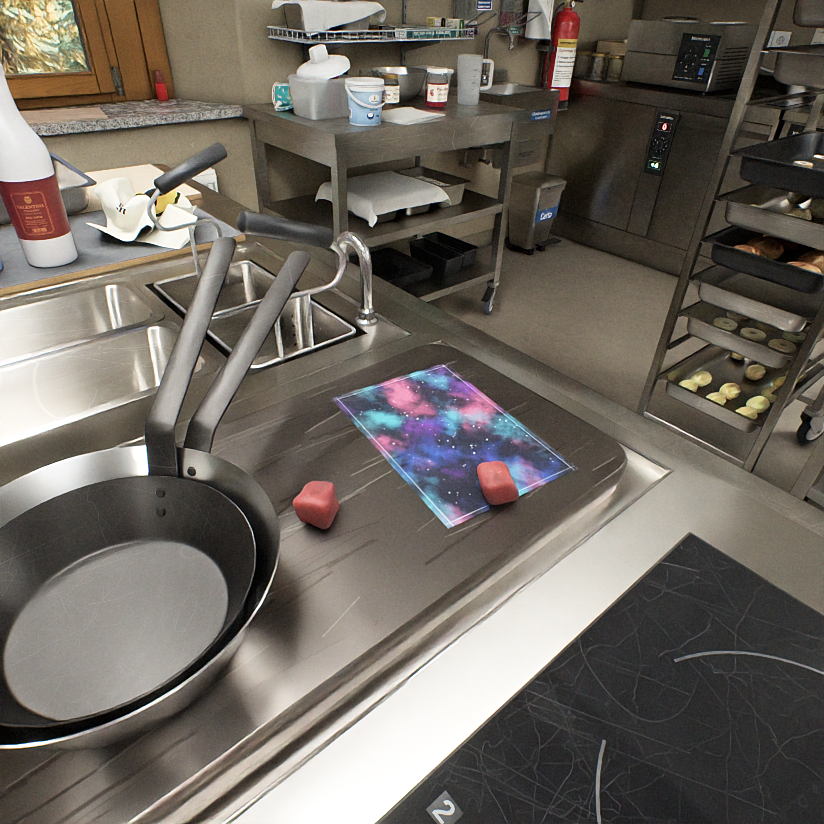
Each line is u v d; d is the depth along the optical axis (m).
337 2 2.143
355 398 0.654
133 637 0.403
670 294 3.157
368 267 0.819
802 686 0.421
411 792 0.358
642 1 3.556
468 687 0.413
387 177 2.562
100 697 0.369
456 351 0.748
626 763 0.375
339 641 0.414
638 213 3.321
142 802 0.330
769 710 0.406
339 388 0.672
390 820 0.345
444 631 0.466
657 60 3.005
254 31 2.227
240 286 1.059
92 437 0.638
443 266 2.724
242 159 2.424
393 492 0.537
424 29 2.355
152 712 0.318
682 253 3.212
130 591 0.433
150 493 0.467
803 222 1.418
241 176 2.455
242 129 2.368
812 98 2.954
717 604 0.475
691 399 1.817
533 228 3.434
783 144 1.613
